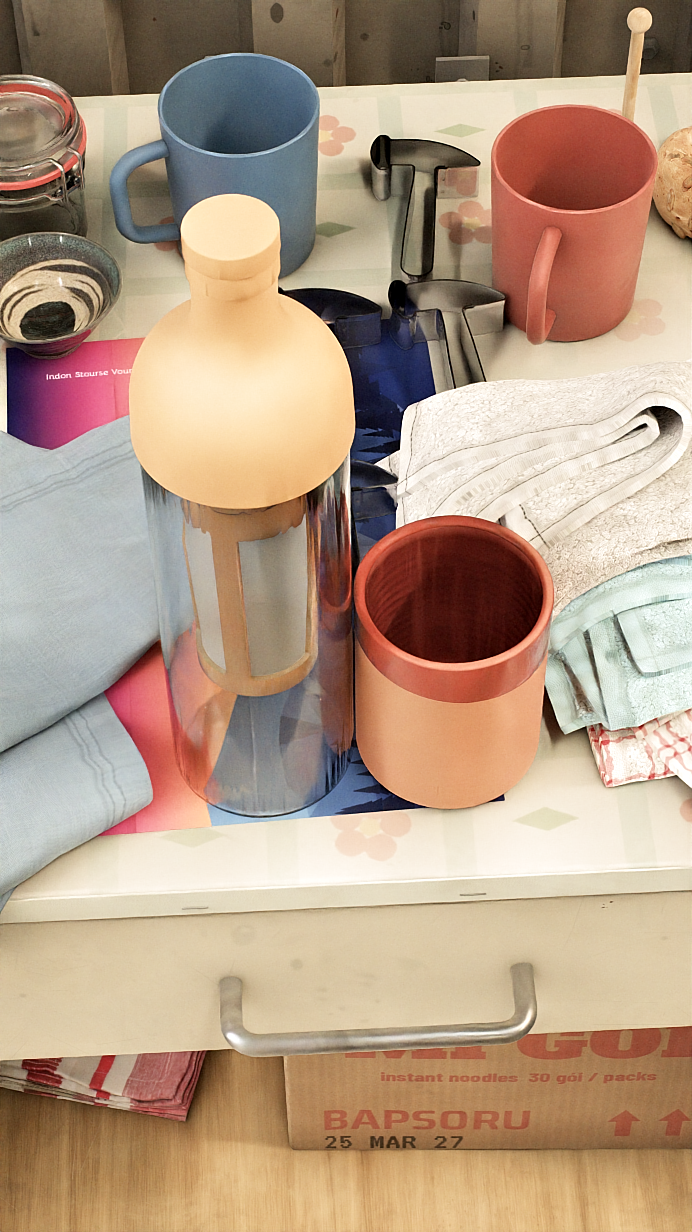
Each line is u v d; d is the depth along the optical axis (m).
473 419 1.083
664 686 0.996
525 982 1.046
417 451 1.094
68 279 1.190
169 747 1.029
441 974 1.057
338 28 1.327
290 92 1.192
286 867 0.990
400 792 1.002
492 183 1.141
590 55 1.364
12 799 0.986
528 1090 1.493
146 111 1.299
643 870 0.990
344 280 1.214
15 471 1.122
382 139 1.253
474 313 1.174
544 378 1.168
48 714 1.021
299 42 1.320
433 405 1.101
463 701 0.941
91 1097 1.574
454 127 1.289
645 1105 1.511
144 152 1.158
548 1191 1.541
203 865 0.991
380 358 1.178
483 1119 1.526
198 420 0.823
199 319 0.816
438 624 1.023
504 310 1.180
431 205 1.249
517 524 1.026
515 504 1.031
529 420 1.066
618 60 1.368
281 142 1.220
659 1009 1.092
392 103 1.302
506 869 0.989
